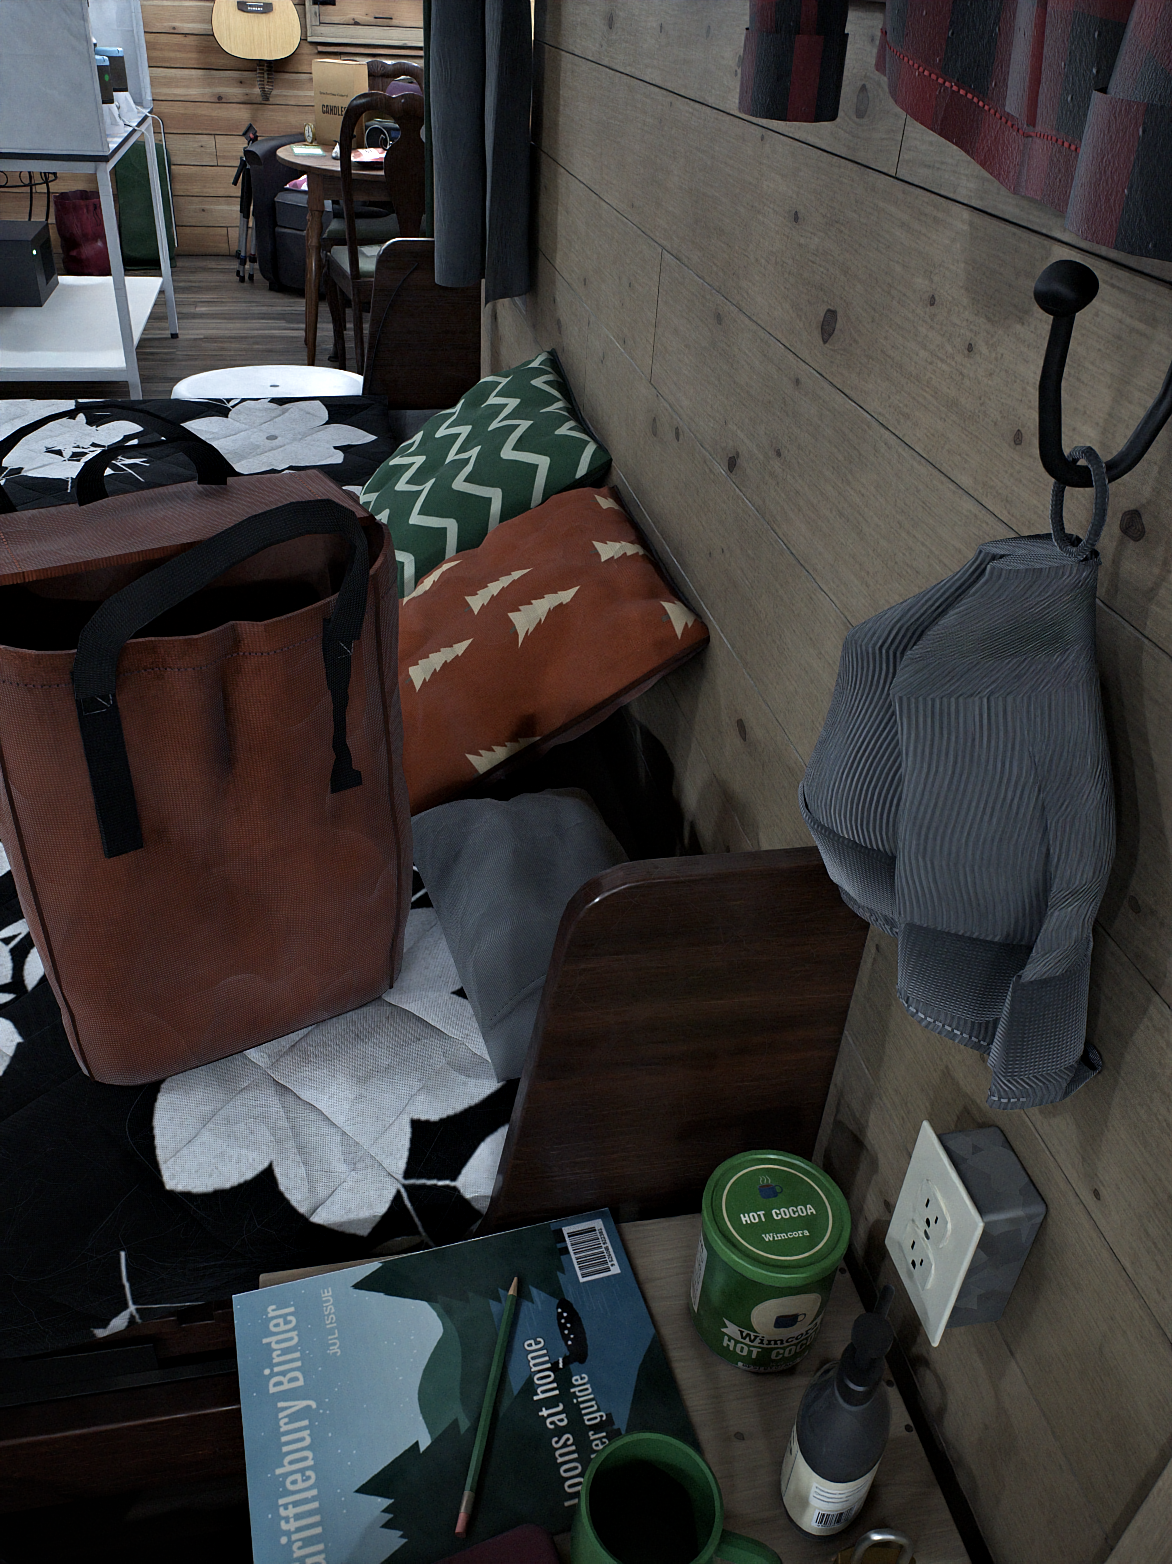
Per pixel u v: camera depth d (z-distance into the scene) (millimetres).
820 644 899
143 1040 913
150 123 4430
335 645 815
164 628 937
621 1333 825
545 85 1756
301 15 5665
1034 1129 656
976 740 520
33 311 4228
